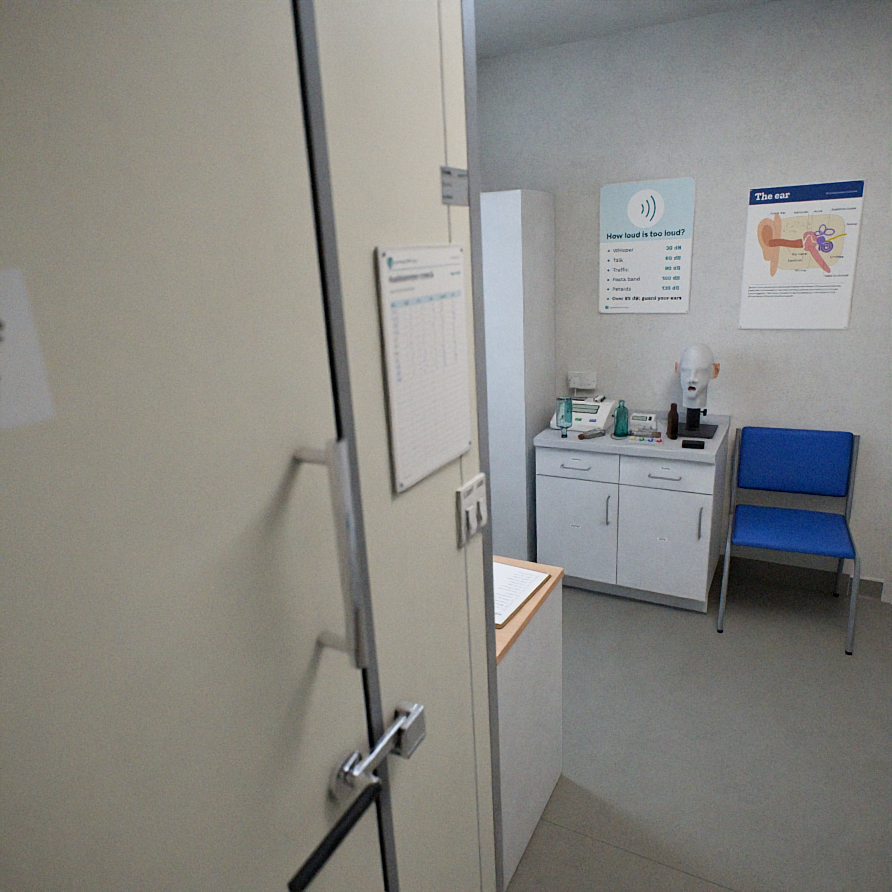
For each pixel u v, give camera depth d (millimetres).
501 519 3398
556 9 2584
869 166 2633
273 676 688
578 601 3203
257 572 652
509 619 1690
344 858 841
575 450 3037
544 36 2913
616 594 3220
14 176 422
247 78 582
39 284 442
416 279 849
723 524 3310
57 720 483
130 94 487
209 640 605
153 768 563
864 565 3057
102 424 492
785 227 2820
